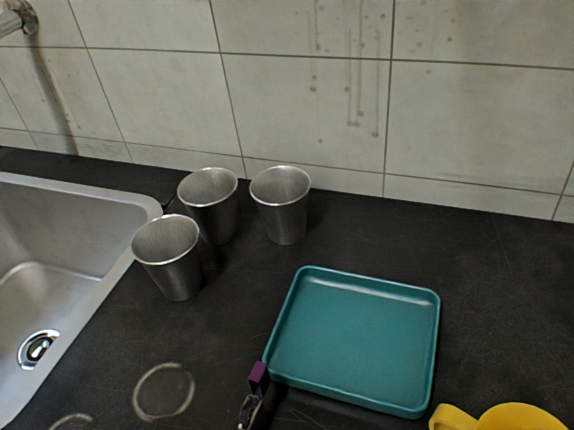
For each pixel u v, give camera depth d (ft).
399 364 1.365
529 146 1.581
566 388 1.266
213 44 1.731
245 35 1.661
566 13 1.274
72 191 2.224
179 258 1.463
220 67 1.790
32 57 2.097
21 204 2.447
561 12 1.276
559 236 1.685
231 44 1.705
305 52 1.627
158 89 1.973
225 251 1.813
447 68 1.497
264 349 1.466
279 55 1.669
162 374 1.439
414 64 1.525
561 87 1.412
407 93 1.602
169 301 1.655
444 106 1.589
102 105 2.156
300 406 1.316
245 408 1.180
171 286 1.569
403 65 1.539
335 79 1.658
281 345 1.454
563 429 1.006
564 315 1.438
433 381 1.328
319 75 1.668
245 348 1.476
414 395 1.291
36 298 2.590
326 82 1.678
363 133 1.772
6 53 2.136
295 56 1.650
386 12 1.443
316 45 1.595
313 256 1.742
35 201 2.379
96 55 1.961
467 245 1.702
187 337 1.532
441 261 1.658
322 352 1.421
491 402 1.263
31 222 2.528
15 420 1.371
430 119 1.639
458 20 1.386
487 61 1.439
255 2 1.565
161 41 1.801
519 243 1.682
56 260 2.703
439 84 1.542
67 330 1.599
